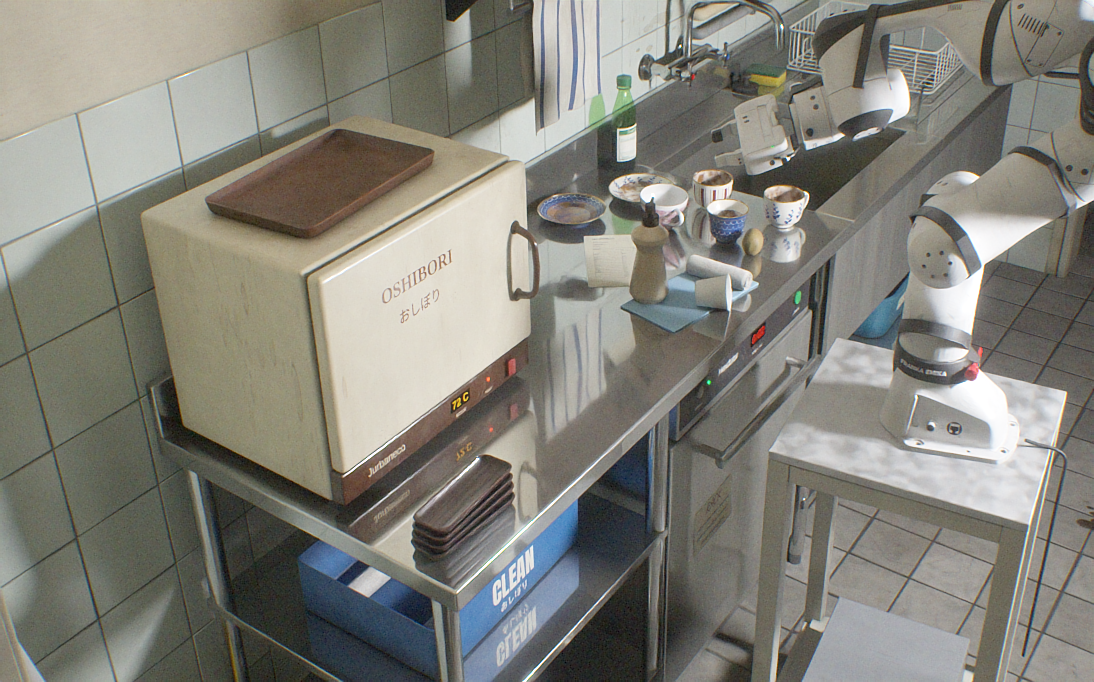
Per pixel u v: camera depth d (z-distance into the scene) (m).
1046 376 3.568
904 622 2.373
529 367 2.035
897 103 1.915
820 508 2.399
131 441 1.861
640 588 2.325
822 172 3.059
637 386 1.979
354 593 1.903
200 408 1.824
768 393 2.451
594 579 2.062
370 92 2.094
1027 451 1.943
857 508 3.076
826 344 2.579
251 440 1.775
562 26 2.292
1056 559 2.900
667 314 2.167
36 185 1.612
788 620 2.748
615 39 2.701
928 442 1.953
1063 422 3.371
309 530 1.732
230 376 1.737
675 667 2.427
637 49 2.787
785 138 1.941
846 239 2.466
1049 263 4.079
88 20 1.615
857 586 2.836
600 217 2.517
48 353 1.696
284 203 1.709
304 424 1.674
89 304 1.731
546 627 1.968
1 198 1.575
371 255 1.599
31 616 1.792
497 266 1.846
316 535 1.726
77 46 1.612
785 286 2.257
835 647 2.321
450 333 1.791
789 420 2.030
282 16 1.891
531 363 2.045
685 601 2.376
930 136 2.846
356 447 1.679
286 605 2.025
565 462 1.810
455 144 1.890
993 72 1.737
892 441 1.974
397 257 1.643
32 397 1.694
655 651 2.297
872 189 2.604
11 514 1.716
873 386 2.111
